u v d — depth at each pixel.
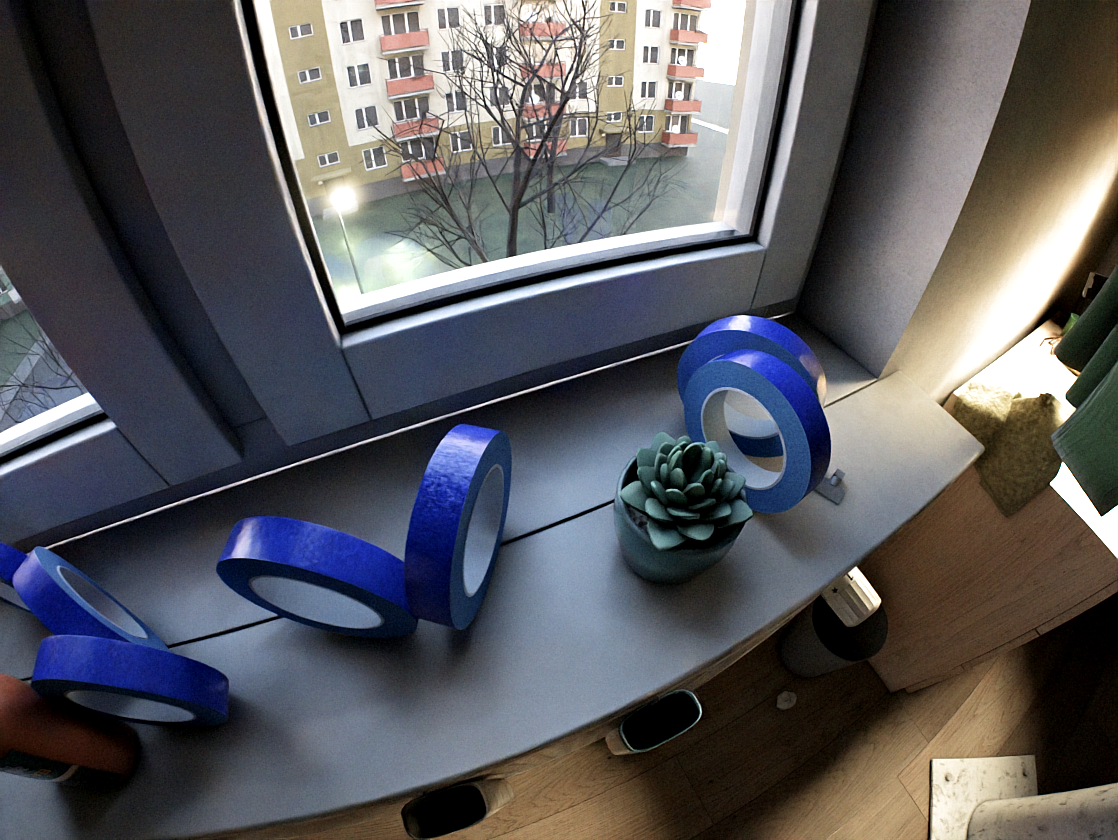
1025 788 0.596
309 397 0.297
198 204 0.183
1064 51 0.206
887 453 0.365
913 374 0.501
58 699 0.130
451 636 0.261
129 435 0.238
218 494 0.329
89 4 0.091
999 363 0.692
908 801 0.674
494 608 0.276
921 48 0.258
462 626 0.230
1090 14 0.182
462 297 0.322
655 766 0.823
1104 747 0.588
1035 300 0.685
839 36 0.262
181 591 0.262
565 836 0.712
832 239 0.440
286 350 0.265
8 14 0.068
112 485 0.251
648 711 0.500
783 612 0.269
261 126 0.175
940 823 0.607
